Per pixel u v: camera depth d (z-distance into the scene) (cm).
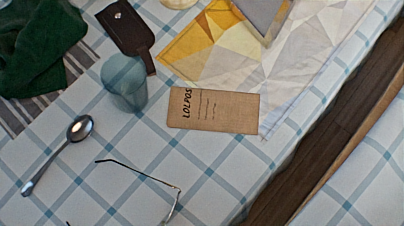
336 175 76.3
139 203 75.8
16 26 82.6
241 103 81.3
